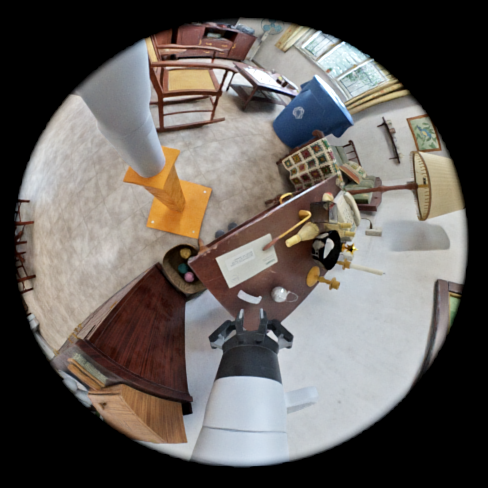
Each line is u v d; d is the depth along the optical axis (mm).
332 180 440
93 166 434
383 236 395
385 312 170
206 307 721
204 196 910
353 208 417
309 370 188
